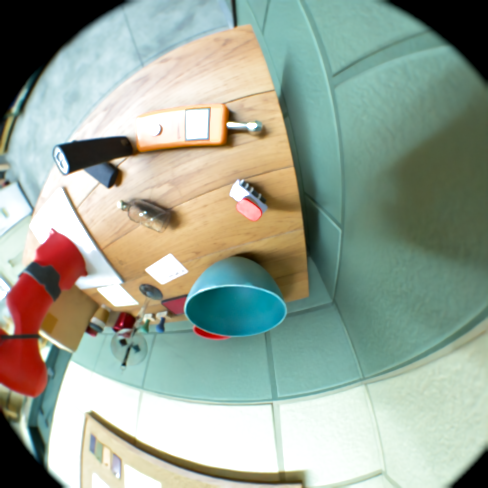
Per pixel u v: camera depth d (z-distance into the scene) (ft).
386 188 0.357
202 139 0.501
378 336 0.580
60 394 0.888
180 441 0.697
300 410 0.789
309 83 0.419
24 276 0.340
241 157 0.643
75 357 1.557
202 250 1.004
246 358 1.199
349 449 0.469
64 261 0.682
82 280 1.069
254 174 0.706
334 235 0.935
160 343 1.511
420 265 0.297
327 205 0.903
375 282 0.570
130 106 0.363
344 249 0.841
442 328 0.217
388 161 0.299
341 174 0.607
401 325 0.406
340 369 0.916
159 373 1.226
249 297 1.202
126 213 0.752
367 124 0.297
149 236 0.888
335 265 1.058
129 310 1.513
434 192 0.193
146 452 0.552
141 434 0.711
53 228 0.621
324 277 1.443
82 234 0.741
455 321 0.176
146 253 0.977
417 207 0.261
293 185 0.753
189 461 0.560
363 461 0.364
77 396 0.940
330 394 0.810
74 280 0.828
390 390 0.437
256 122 0.479
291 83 0.552
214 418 0.849
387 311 0.498
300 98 0.577
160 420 0.842
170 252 0.992
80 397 0.938
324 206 0.960
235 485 0.387
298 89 0.534
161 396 1.034
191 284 1.228
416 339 0.321
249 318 1.135
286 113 0.901
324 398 0.802
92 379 1.194
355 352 0.904
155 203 0.747
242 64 0.327
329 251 1.119
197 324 0.923
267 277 0.806
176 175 0.663
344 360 0.953
